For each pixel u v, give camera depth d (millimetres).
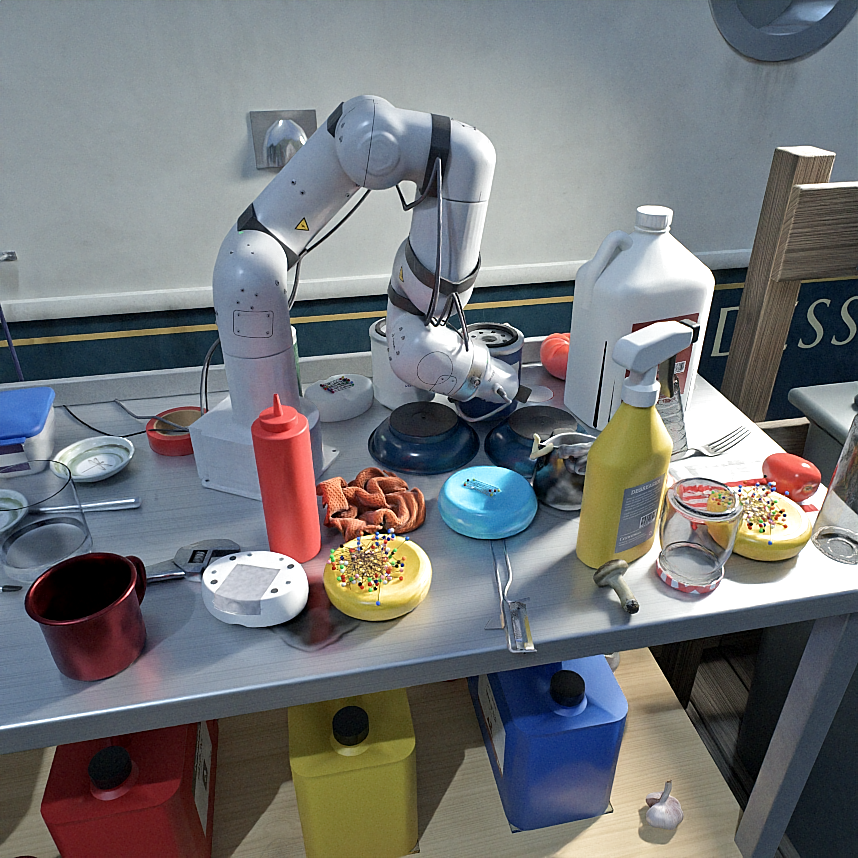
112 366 1476
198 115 1277
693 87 1423
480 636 688
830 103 1495
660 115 1438
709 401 1075
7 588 733
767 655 1383
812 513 845
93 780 891
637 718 1263
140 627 663
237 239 812
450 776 1172
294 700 657
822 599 735
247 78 1263
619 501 717
